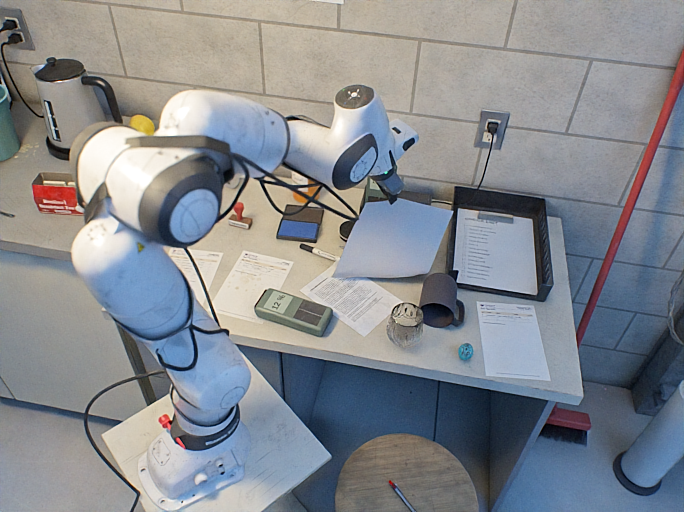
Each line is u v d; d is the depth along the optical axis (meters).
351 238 1.306
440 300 1.278
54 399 1.844
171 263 0.772
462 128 1.528
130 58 1.576
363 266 1.367
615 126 1.443
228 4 1.419
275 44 1.467
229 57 1.516
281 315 1.296
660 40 1.285
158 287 0.742
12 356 1.702
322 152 0.978
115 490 1.787
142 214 0.642
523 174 1.588
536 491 1.832
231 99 0.744
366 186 1.610
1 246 1.304
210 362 0.855
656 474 1.759
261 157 0.781
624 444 1.962
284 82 1.536
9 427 1.927
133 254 0.697
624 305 1.848
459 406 2.047
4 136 1.472
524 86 1.417
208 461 1.061
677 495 1.839
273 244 1.514
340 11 1.378
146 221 0.644
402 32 1.383
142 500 1.082
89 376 1.695
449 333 1.318
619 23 1.277
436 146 1.581
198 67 1.554
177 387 0.883
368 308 1.363
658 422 1.665
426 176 1.654
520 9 1.297
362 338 1.299
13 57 1.647
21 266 1.385
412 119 1.538
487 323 1.344
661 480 1.861
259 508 1.079
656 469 1.741
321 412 2.010
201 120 0.698
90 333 1.532
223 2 1.418
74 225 1.332
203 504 1.081
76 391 1.777
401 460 1.363
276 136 0.792
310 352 1.286
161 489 1.073
